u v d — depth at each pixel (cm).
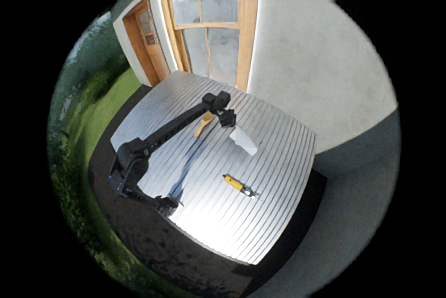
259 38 58.1
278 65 70.2
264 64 76.5
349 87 39.7
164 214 47.4
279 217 58.8
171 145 80.6
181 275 77.7
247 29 55.8
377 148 35.4
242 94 99.7
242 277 79.7
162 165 74.4
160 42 97.0
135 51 130.4
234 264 94.4
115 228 99.5
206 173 72.5
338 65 35.8
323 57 40.6
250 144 72.1
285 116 89.9
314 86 64.0
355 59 20.1
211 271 87.5
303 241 97.1
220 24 60.8
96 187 128.6
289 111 101.8
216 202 65.1
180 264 90.4
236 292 58.1
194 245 109.4
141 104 100.4
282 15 32.4
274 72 77.8
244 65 88.6
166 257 93.9
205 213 61.9
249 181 69.9
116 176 20.2
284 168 72.4
